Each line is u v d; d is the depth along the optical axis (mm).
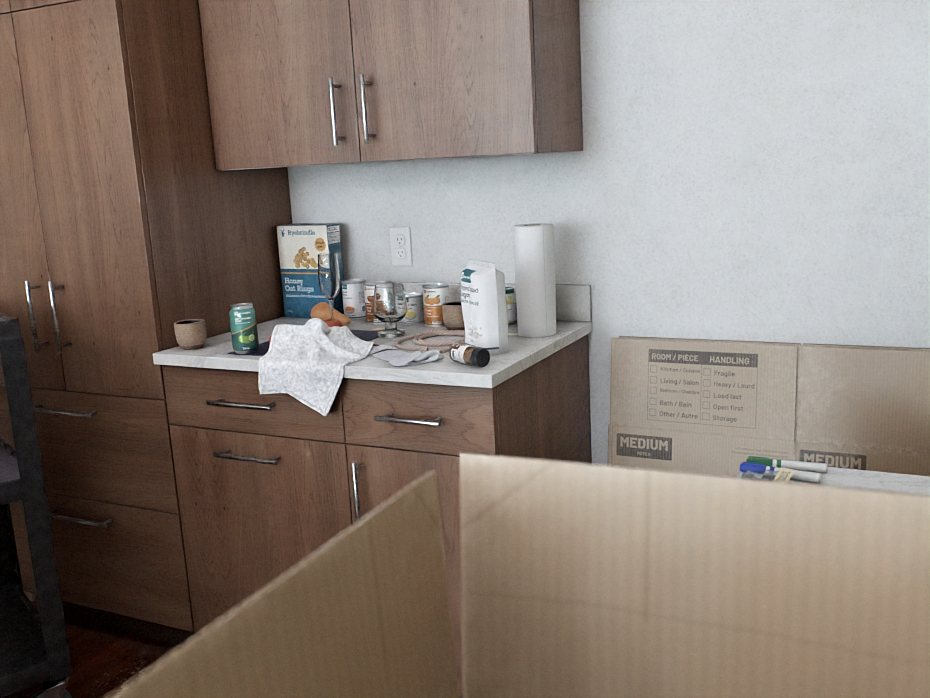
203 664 333
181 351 2426
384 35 2279
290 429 2297
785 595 443
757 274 2316
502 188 2580
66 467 2713
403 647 463
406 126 2303
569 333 2387
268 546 2412
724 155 2293
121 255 2437
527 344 2273
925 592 417
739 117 2259
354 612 423
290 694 379
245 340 2322
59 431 2694
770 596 446
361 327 2632
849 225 2197
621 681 483
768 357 2300
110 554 2704
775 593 445
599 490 477
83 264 2508
